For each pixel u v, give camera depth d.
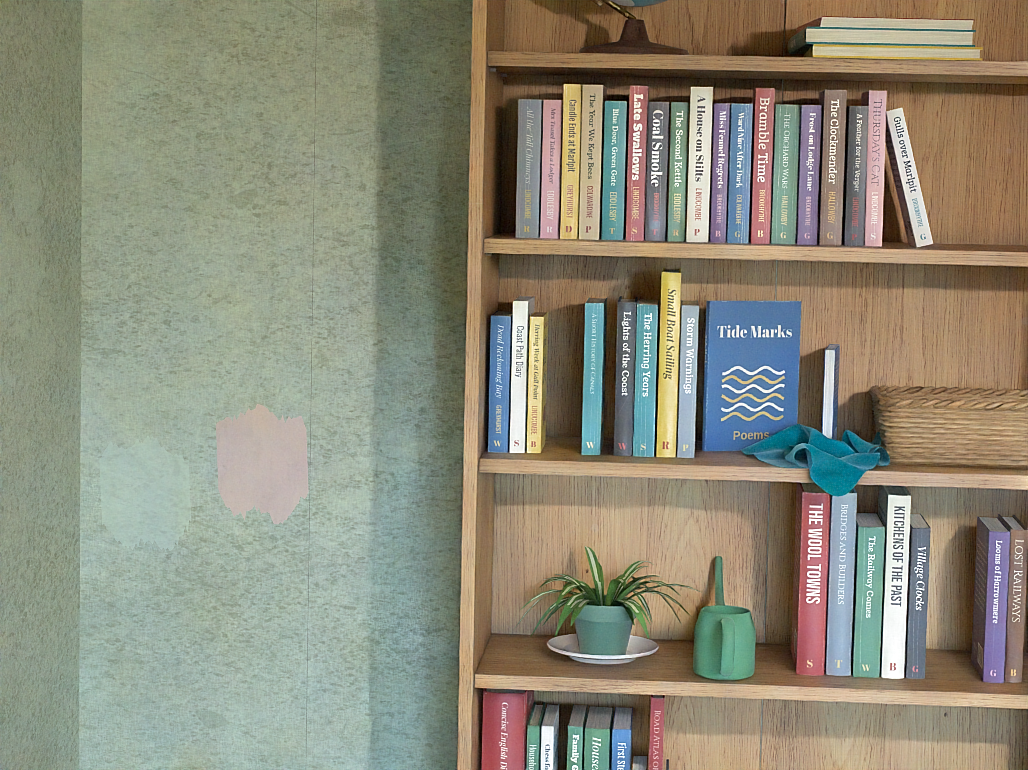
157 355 3.303
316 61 3.248
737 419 3.117
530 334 3.035
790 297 3.200
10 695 3.007
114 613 3.343
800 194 2.995
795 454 3.005
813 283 3.196
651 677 3.012
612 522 3.247
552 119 3.007
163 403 3.309
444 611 3.308
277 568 3.320
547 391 3.236
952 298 3.184
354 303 3.276
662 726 3.076
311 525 3.310
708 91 2.982
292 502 3.309
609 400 3.231
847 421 3.210
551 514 3.252
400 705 3.326
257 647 3.333
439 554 3.301
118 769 3.365
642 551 3.247
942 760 3.245
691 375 3.027
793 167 2.992
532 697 3.207
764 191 2.991
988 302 3.181
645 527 3.244
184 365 3.302
